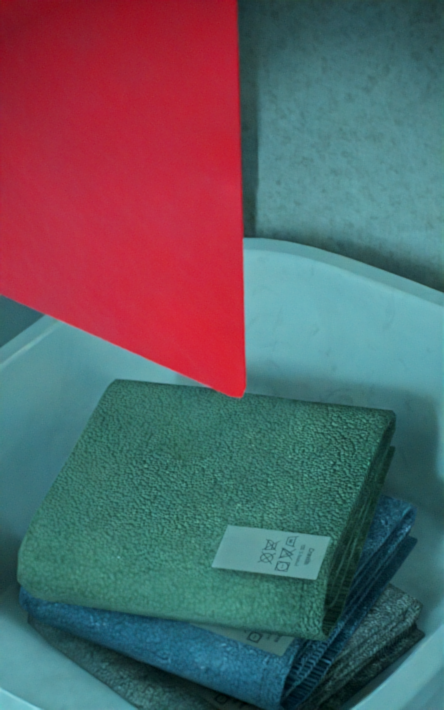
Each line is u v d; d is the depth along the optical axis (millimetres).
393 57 1100
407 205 1156
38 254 452
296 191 1203
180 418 973
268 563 890
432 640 850
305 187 1197
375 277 1062
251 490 932
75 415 1062
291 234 1227
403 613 993
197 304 429
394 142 1135
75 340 1044
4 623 1033
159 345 444
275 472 939
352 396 1099
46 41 411
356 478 927
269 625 888
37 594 928
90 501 934
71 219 438
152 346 445
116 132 414
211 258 418
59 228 442
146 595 903
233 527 910
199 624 920
